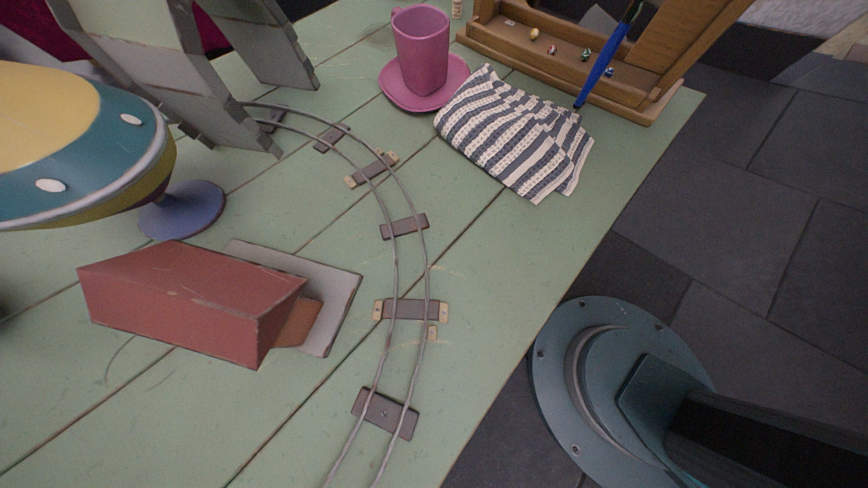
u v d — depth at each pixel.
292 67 0.360
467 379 0.223
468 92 0.318
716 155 1.113
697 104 0.366
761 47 1.235
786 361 0.784
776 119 1.192
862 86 1.248
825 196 1.018
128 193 0.204
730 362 0.779
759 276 0.890
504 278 0.261
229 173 0.322
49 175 0.178
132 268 0.176
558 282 0.259
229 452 0.205
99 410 0.219
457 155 0.334
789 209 0.997
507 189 0.310
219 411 0.216
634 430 0.587
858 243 0.938
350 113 0.370
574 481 0.664
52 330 0.246
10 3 1.121
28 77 0.188
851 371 0.778
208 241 0.282
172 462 0.204
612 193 0.306
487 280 0.261
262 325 0.161
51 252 0.278
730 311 0.840
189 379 0.226
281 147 0.341
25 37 1.187
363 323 0.243
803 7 1.131
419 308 0.244
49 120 0.181
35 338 0.244
